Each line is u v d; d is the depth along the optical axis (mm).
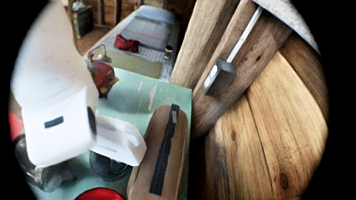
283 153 268
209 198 494
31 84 108
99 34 2261
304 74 258
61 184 264
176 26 1936
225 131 525
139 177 221
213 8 426
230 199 384
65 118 128
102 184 289
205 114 586
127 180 308
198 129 676
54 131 120
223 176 455
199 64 859
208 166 578
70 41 127
